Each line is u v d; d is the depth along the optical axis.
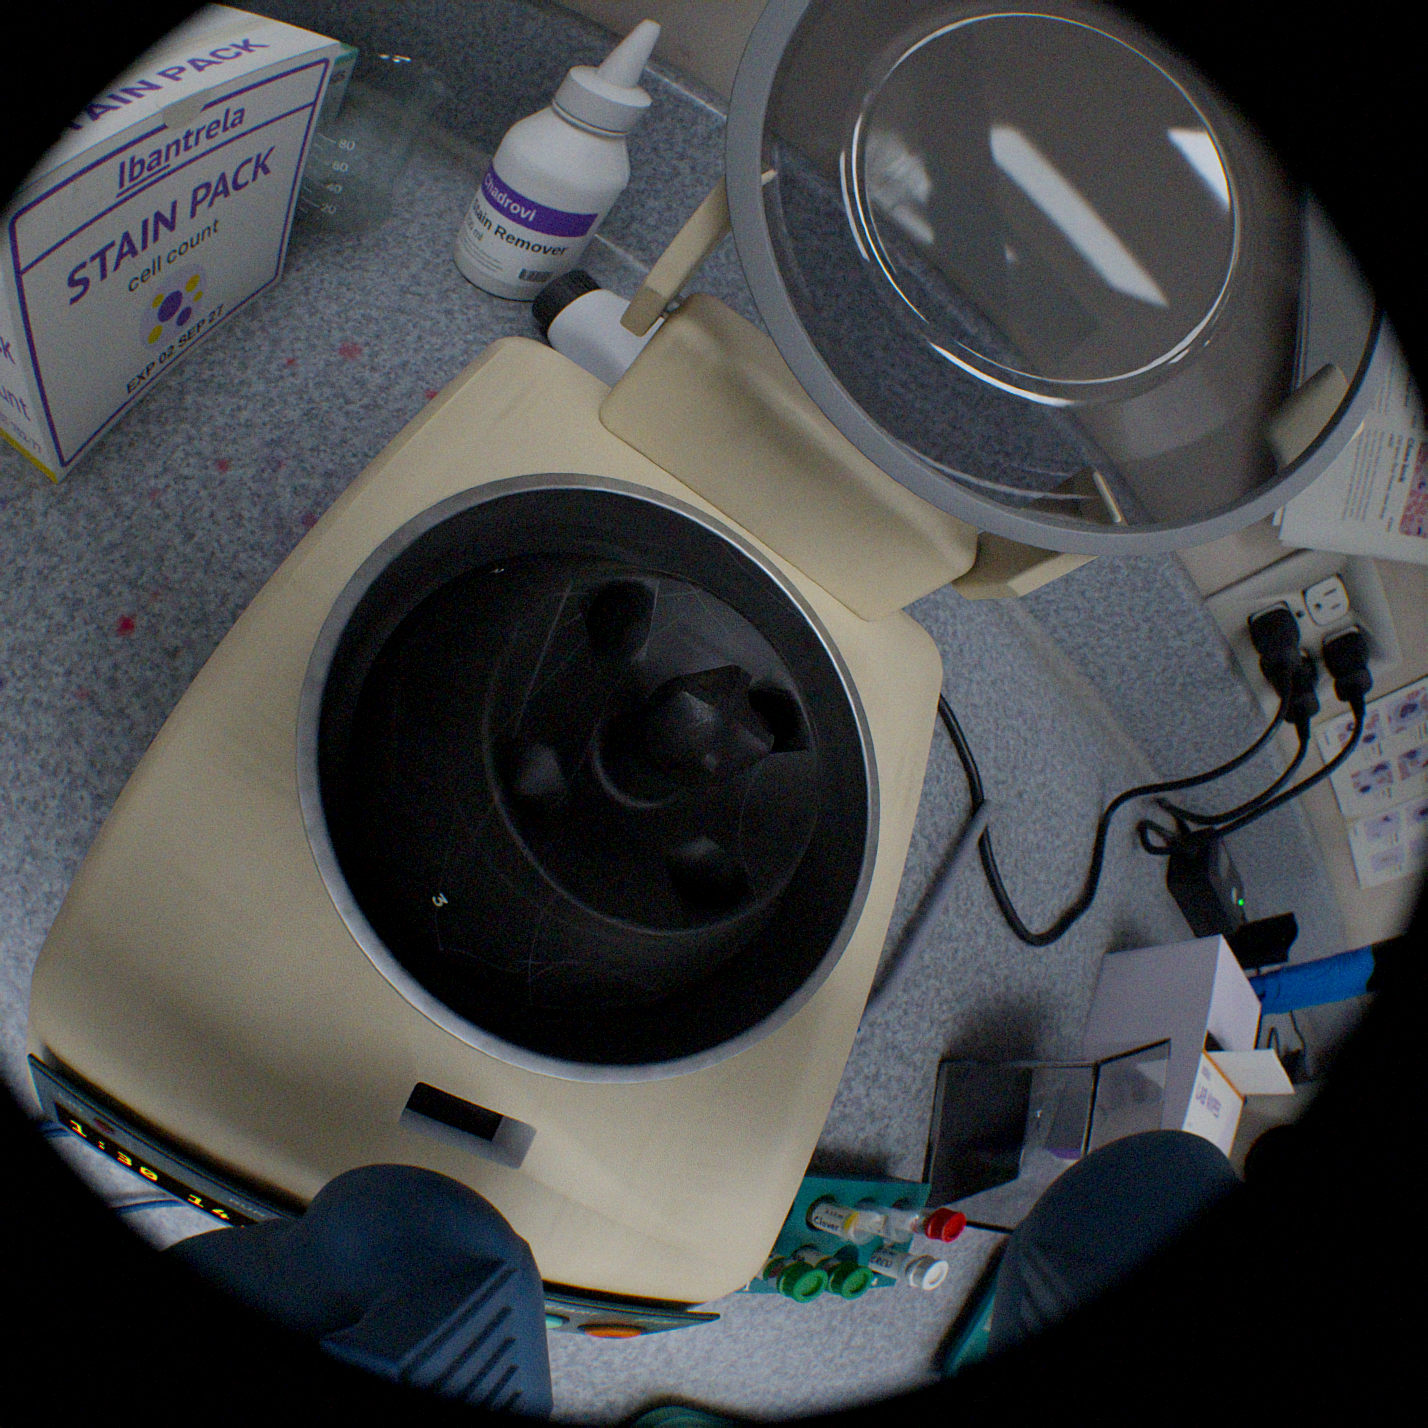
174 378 0.186
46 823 0.127
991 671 0.343
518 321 0.269
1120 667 0.367
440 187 0.279
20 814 0.123
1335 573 0.259
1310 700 0.285
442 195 0.277
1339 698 0.271
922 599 0.332
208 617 0.172
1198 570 0.316
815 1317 0.168
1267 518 0.270
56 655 0.143
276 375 0.206
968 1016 0.255
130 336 0.149
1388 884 0.366
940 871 0.275
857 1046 0.224
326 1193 0.056
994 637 0.356
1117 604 0.339
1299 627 0.292
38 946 0.114
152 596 0.164
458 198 0.282
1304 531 0.243
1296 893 0.415
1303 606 0.282
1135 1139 0.050
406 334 0.239
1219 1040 0.233
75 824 0.132
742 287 0.309
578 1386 0.123
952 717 0.304
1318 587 0.268
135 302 0.141
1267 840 0.395
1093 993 0.306
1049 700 0.366
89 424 0.154
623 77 0.188
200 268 0.161
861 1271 0.138
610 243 0.315
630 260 0.318
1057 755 0.352
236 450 0.191
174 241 0.139
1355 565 0.244
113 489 0.165
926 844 0.276
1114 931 0.333
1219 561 0.304
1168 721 0.375
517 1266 0.055
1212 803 0.402
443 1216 0.056
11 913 0.112
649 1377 0.134
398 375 0.231
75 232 0.097
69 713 0.140
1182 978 0.262
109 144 0.086
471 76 0.260
